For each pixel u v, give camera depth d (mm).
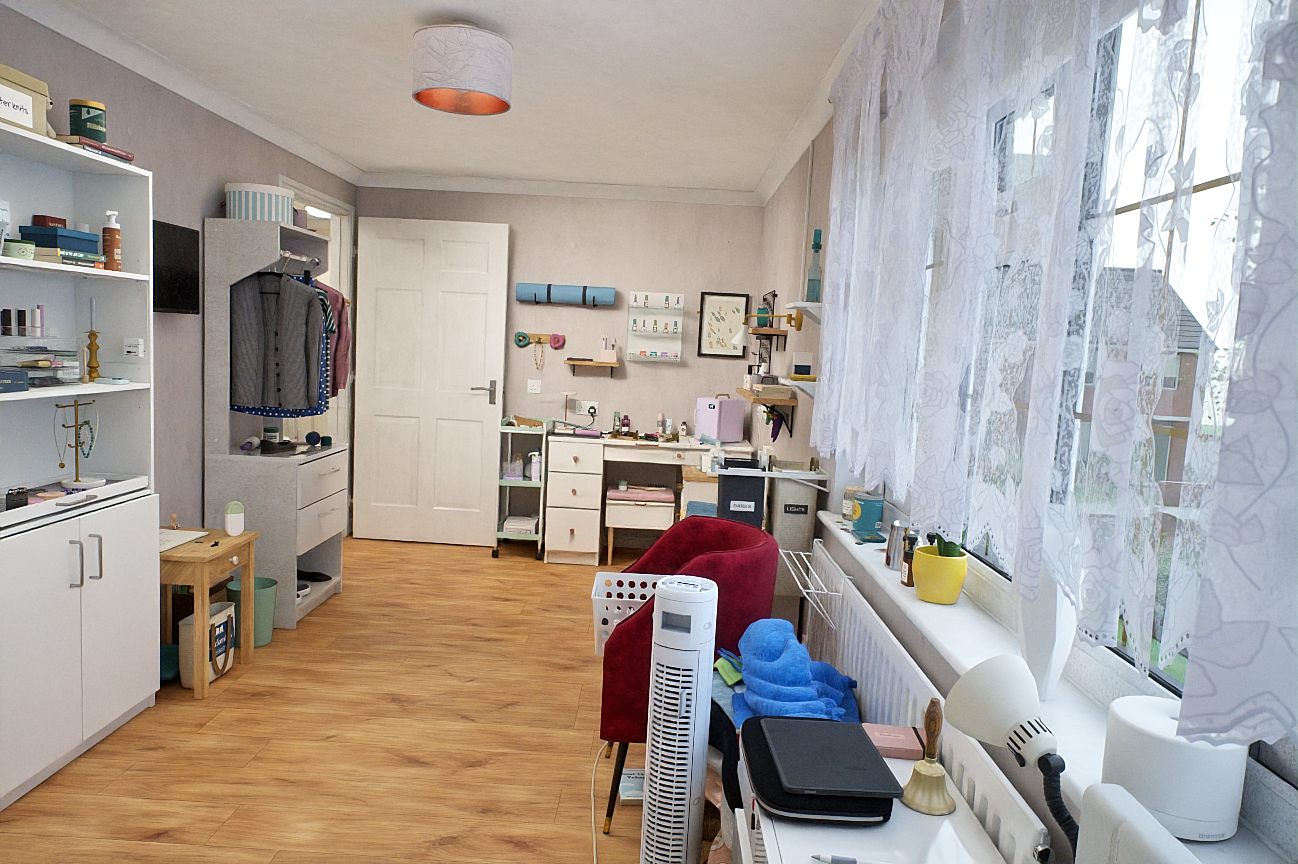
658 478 5464
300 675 3296
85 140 2548
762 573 2318
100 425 2869
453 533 5423
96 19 2793
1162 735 967
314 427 8085
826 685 1952
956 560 1819
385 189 5380
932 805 1252
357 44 2922
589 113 3653
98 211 2797
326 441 4149
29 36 2612
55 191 2712
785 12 2445
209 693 3096
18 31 2568
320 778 2557
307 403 3724
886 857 1137
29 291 2625
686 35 2669
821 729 1425
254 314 3697
